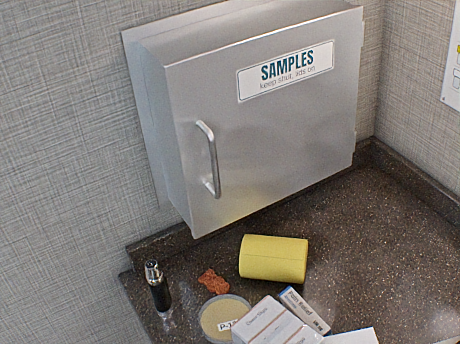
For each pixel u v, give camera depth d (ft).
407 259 2.741
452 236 2.836
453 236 2.835
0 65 1.908
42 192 2.329
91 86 2.178
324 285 2.665
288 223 3.076
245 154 2.372
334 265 2.771
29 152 2.184
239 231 3.061
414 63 2.808
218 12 2.293
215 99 2.109
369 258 2.782
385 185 3.267
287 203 3.222
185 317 2.582
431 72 2.709
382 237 2.900
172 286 2.759
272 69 2.179
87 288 2.818
